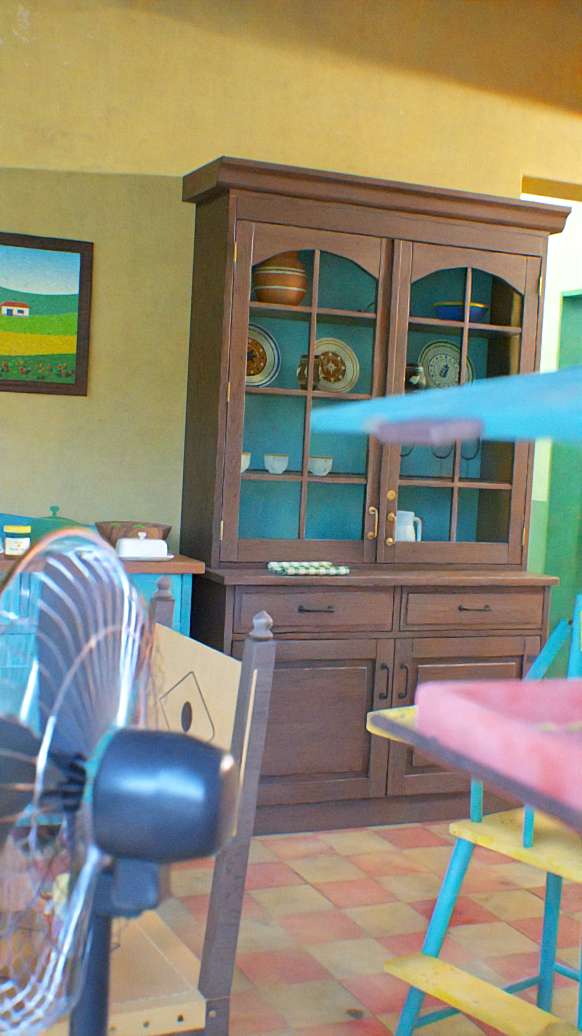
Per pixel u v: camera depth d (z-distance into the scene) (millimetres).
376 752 4174
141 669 1164
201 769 975
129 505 4268
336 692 4100
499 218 4342
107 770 978
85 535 1055
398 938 3276
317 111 4421
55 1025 1754
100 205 4145
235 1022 2763
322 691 4080
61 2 4043
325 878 3691
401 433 593
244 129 4320
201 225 4210
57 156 4077
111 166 4149
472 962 3150
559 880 2594
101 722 1085
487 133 4696
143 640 1100
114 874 1009
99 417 4202
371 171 4522
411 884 3679
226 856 1848
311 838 4051
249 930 3276
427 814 4286
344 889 3609
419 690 751
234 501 4063
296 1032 2732
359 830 4160
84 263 4116
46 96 4048
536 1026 2121
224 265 3999
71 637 1061
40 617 1022
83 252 4112
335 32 4423
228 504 4056
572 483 6758
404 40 4531
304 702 4058
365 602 4108
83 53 4083
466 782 4324
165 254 4246
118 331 4204
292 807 4081
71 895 1053
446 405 651
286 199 4049
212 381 4076
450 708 718
